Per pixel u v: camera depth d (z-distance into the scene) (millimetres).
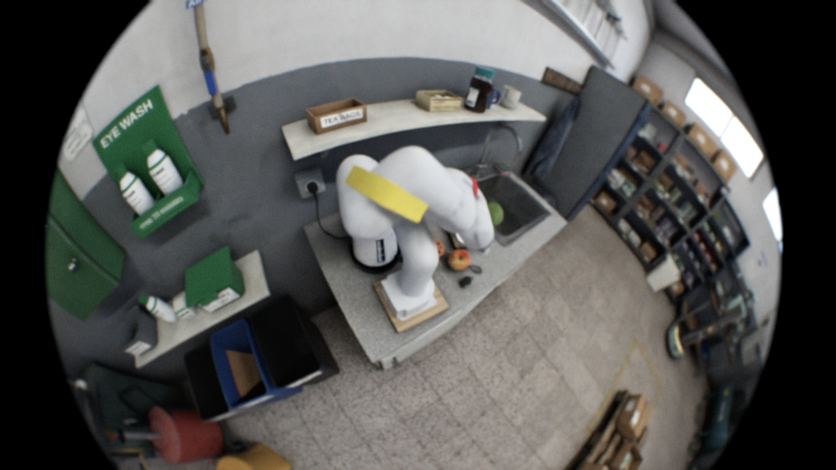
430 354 1450
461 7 379
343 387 1256
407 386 1312
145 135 194
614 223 2504
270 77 346
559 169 1606
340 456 980
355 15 313
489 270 799
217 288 509
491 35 510
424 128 783
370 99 567
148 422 333
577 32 553
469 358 1454
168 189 300
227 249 586
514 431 1149
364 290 705
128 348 299
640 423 801
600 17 404
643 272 2172
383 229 310
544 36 559
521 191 1115
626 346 1532
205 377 824
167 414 449
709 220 1094
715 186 851
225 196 509
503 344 1528
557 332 1606
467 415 1222
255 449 792
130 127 142
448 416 1214
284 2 196
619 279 2025
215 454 622
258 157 500
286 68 352
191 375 710
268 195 619
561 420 1173
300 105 461
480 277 778
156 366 653
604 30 538
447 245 841
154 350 419
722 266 915
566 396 1287
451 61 567
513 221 1208
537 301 1759
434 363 1417
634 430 778
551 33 547
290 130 459
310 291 1222
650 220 2012
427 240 467
